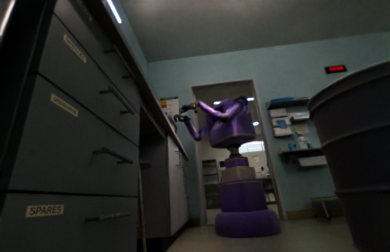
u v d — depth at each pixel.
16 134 0.290
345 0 2.544
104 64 0.568
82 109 0.441
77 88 0.430
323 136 1.140
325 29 2.975
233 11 2.563
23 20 0.375
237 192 1.650
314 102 1.190
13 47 0.351
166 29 2.743
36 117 0.316
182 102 3.002
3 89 0.318
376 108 0.889
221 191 1.817
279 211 2.424
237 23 2.745
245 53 3.223
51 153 0.339
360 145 0.919
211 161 7.460
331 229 1.514
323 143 1.149
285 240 1.282
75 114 0.413
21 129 0.292
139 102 0.856
